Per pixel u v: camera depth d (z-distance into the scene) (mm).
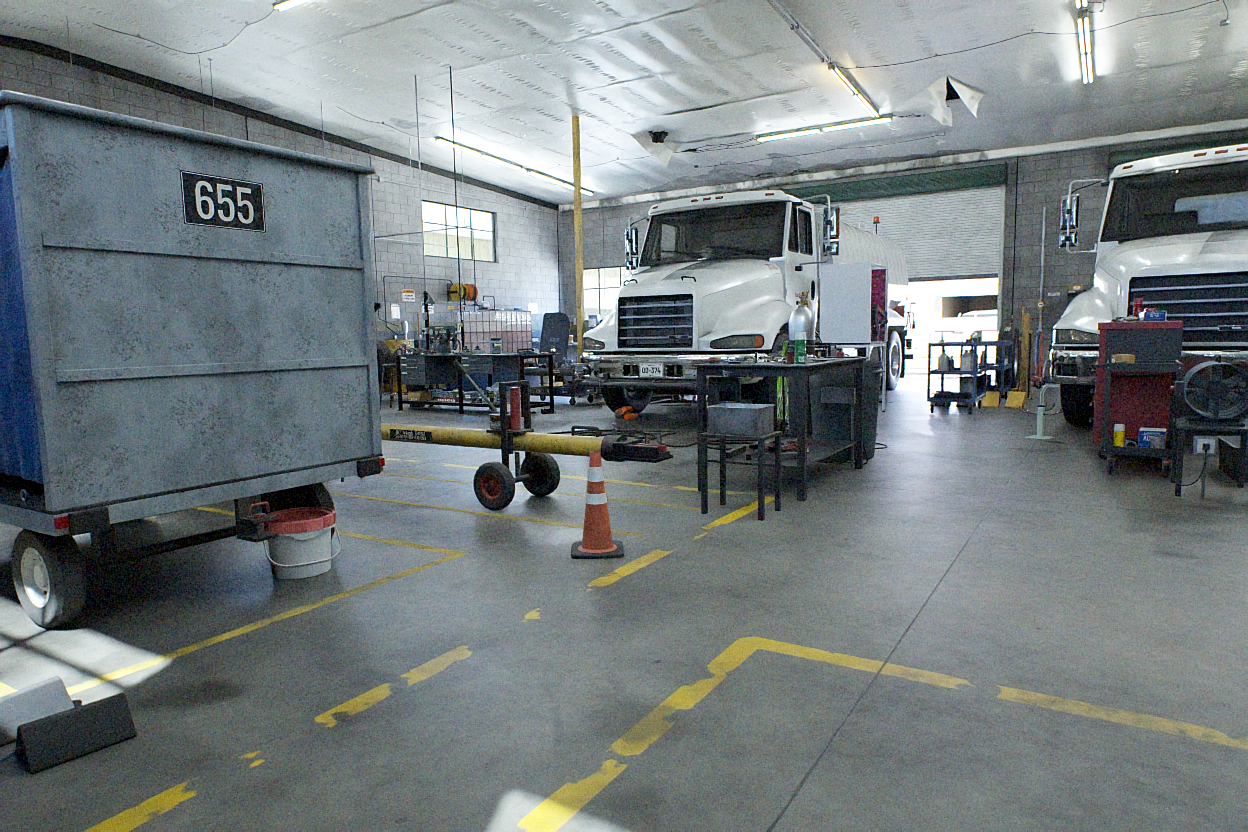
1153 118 13063
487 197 18344
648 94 12365
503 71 11505
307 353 3449
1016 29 9888
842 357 5882
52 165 2599
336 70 11514
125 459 2830
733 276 8890
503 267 18959
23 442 2783
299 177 3379
